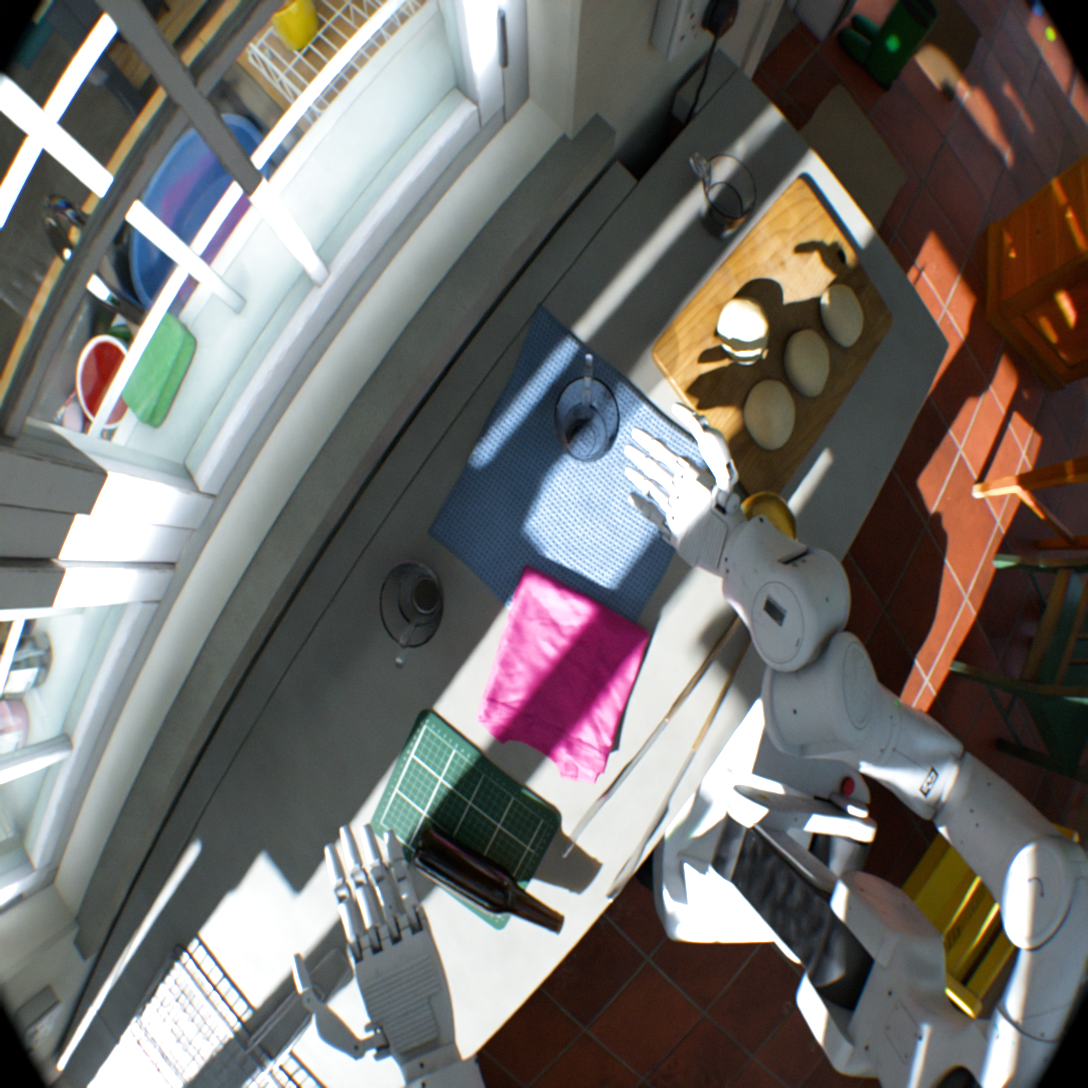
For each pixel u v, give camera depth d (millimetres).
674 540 650
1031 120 1780
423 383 672
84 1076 782
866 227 833
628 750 811
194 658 634
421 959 425
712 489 603
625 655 800
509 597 815
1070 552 1719
